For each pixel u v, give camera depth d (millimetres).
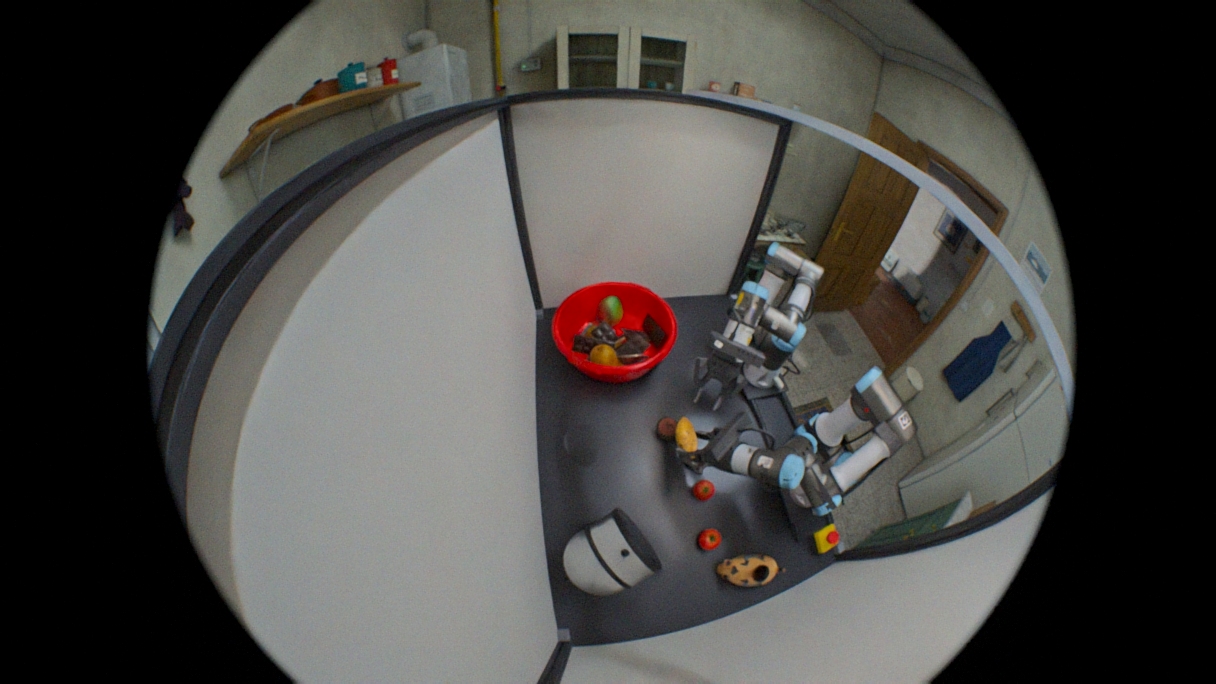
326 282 114
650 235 908
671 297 1161
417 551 156
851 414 446
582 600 508
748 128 606
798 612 329
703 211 849
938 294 2331
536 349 980
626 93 506
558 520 641
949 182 1438
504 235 627
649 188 766
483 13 679
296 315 88
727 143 651
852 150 1623
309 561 53
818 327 2319
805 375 1978
